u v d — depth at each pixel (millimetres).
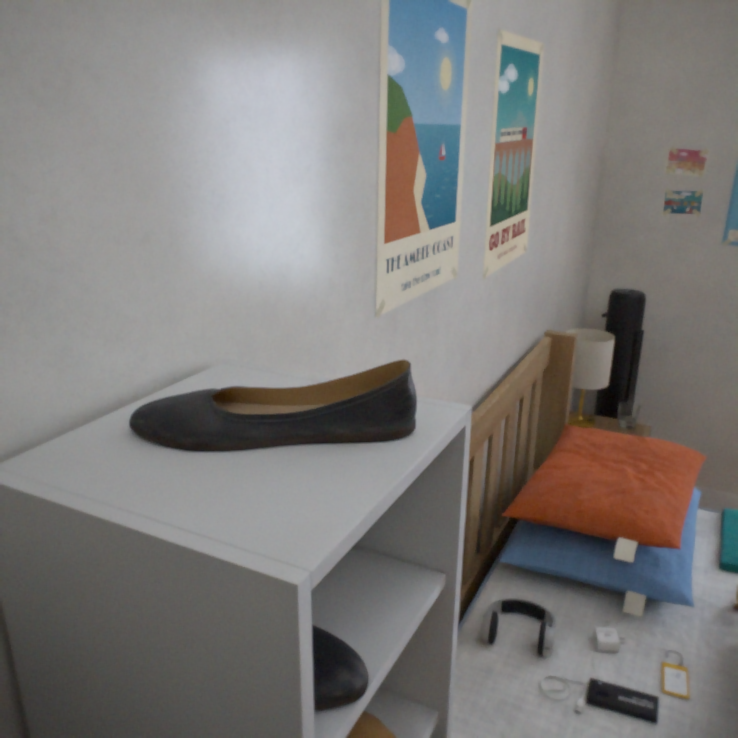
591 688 1483
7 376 579
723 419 3036
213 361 819
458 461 702
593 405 3278
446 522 731
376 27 1035
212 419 591
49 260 597
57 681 588
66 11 573
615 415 3013
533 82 1815
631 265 3013
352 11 967
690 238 2878
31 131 562
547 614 1689
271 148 852
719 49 2638
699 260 2888
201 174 749
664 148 2821
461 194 1471
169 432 591
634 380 2983
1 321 566
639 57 2763
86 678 565
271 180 863
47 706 608
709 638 1651
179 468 561
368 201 1103
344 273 1071
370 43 1027
